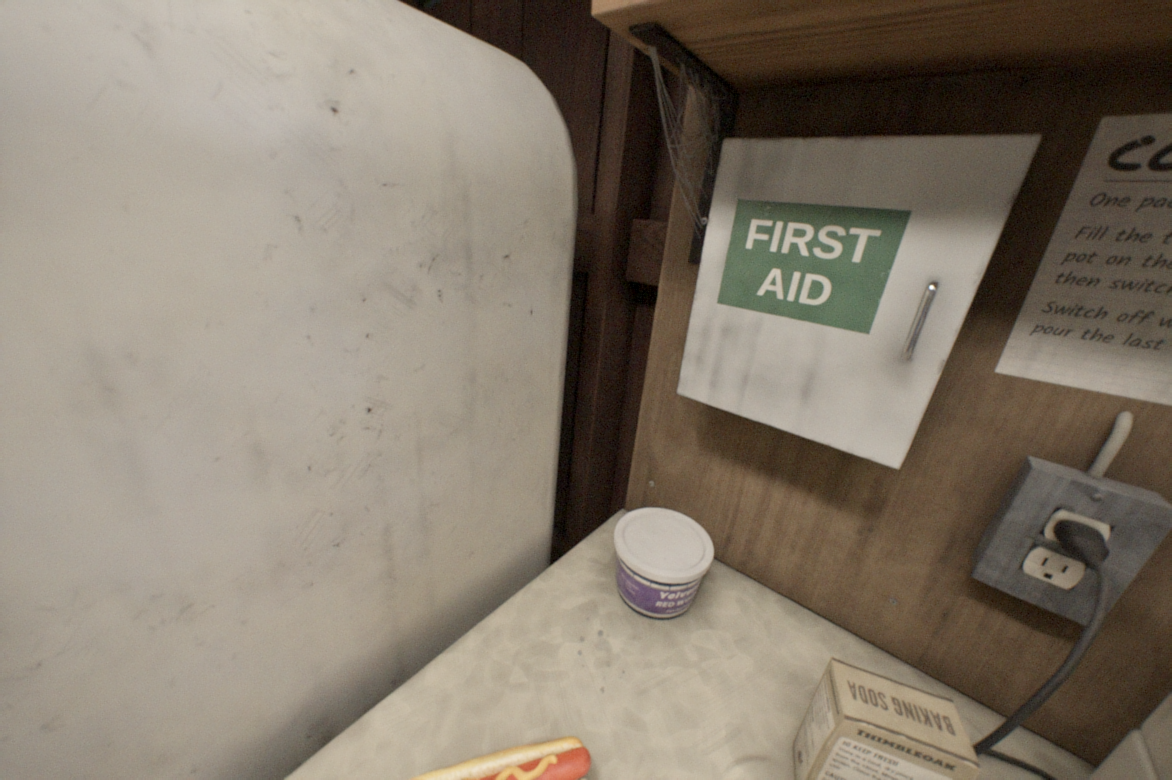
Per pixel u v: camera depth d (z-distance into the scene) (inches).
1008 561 15.04
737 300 16.73
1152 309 12.61
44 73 7.10
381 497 14.60
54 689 9.44
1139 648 14.53
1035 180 13.41
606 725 15.53
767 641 19.47
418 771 13.70
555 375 20.14
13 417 7.85
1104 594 11.26
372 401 13.30
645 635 19.11
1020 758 15.96
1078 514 13.69
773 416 16.99
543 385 19.67
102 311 8.32
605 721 15.65
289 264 10.51
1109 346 13.29
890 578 18.79
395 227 12.25
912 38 11.76
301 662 14.09
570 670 17.28
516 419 18.90
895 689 13.01
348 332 12.10
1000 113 13.52
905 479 17.53
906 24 11.08
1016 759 15.66
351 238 11.43
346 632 15.14
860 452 15.40
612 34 20.97
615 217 23.37
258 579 12.19
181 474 10.07
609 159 22.69
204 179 8.89
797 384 16.15
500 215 14.97
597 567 22.56
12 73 6.86
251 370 10.55
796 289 15.37
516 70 16.11
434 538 17.14
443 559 17.91
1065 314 13.69
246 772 13.71
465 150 13.38
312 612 13.85
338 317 11.77
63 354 8.10
